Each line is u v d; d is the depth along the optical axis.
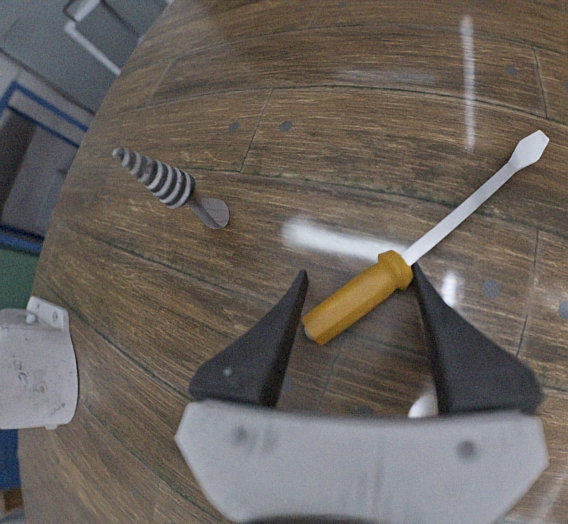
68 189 0.344
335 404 0.155
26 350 0.211
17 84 0.671
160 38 0.351
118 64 1.319
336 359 0.161
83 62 1.115
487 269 0.138
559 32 0.129
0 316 0.226
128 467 0.204
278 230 0.192
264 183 0.204
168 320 0.213
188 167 0.240
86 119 1.397
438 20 0.177
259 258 0.193
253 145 0.216
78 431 0.240
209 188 0.224
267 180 0.204
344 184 0.181
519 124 0.141
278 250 0.189
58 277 0.304
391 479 0.053
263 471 0.063
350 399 0.153
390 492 0.051
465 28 0.166
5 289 0.908
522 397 0.060
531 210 0.132
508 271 0.133
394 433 0.064
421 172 0.163
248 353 0.110
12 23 0.628
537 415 0.109
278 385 0.108
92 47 0.688
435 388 0.089
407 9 0.191
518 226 0.134
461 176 0.152
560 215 0.123
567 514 0.079
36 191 1.246
